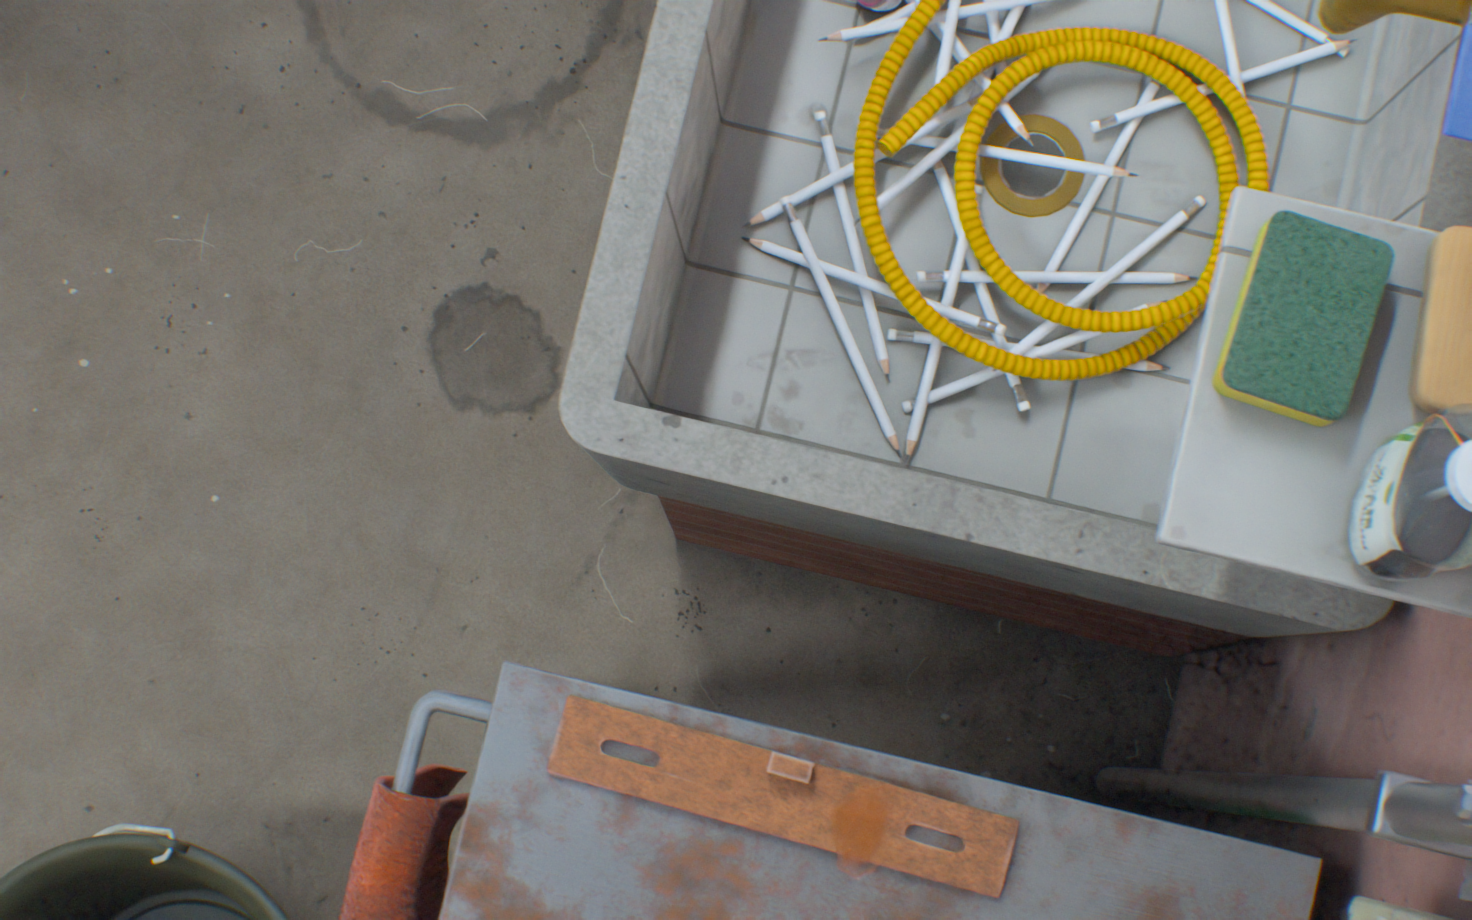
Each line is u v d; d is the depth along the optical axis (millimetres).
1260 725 1847
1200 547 1293
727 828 1416
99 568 2297
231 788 2273
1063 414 1705
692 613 2290
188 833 2269
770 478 1479
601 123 2343
